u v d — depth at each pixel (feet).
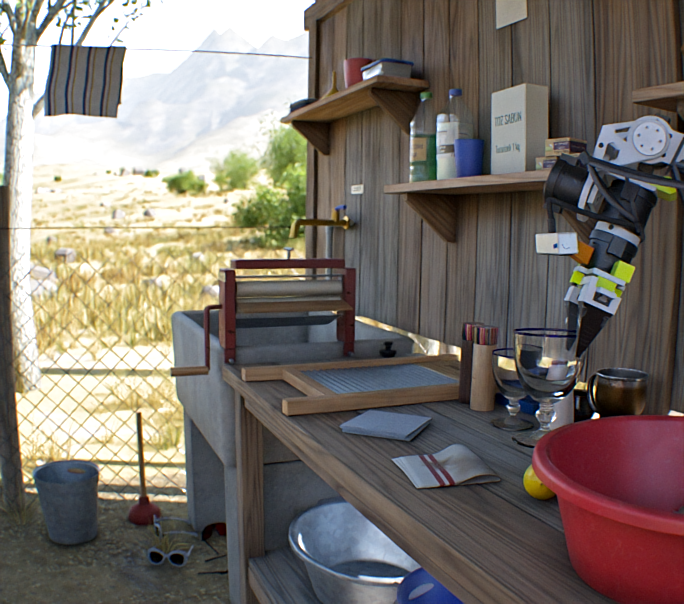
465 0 5.659
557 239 2.492
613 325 4.273
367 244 7.743
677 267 3.721
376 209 7.498
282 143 91.120
